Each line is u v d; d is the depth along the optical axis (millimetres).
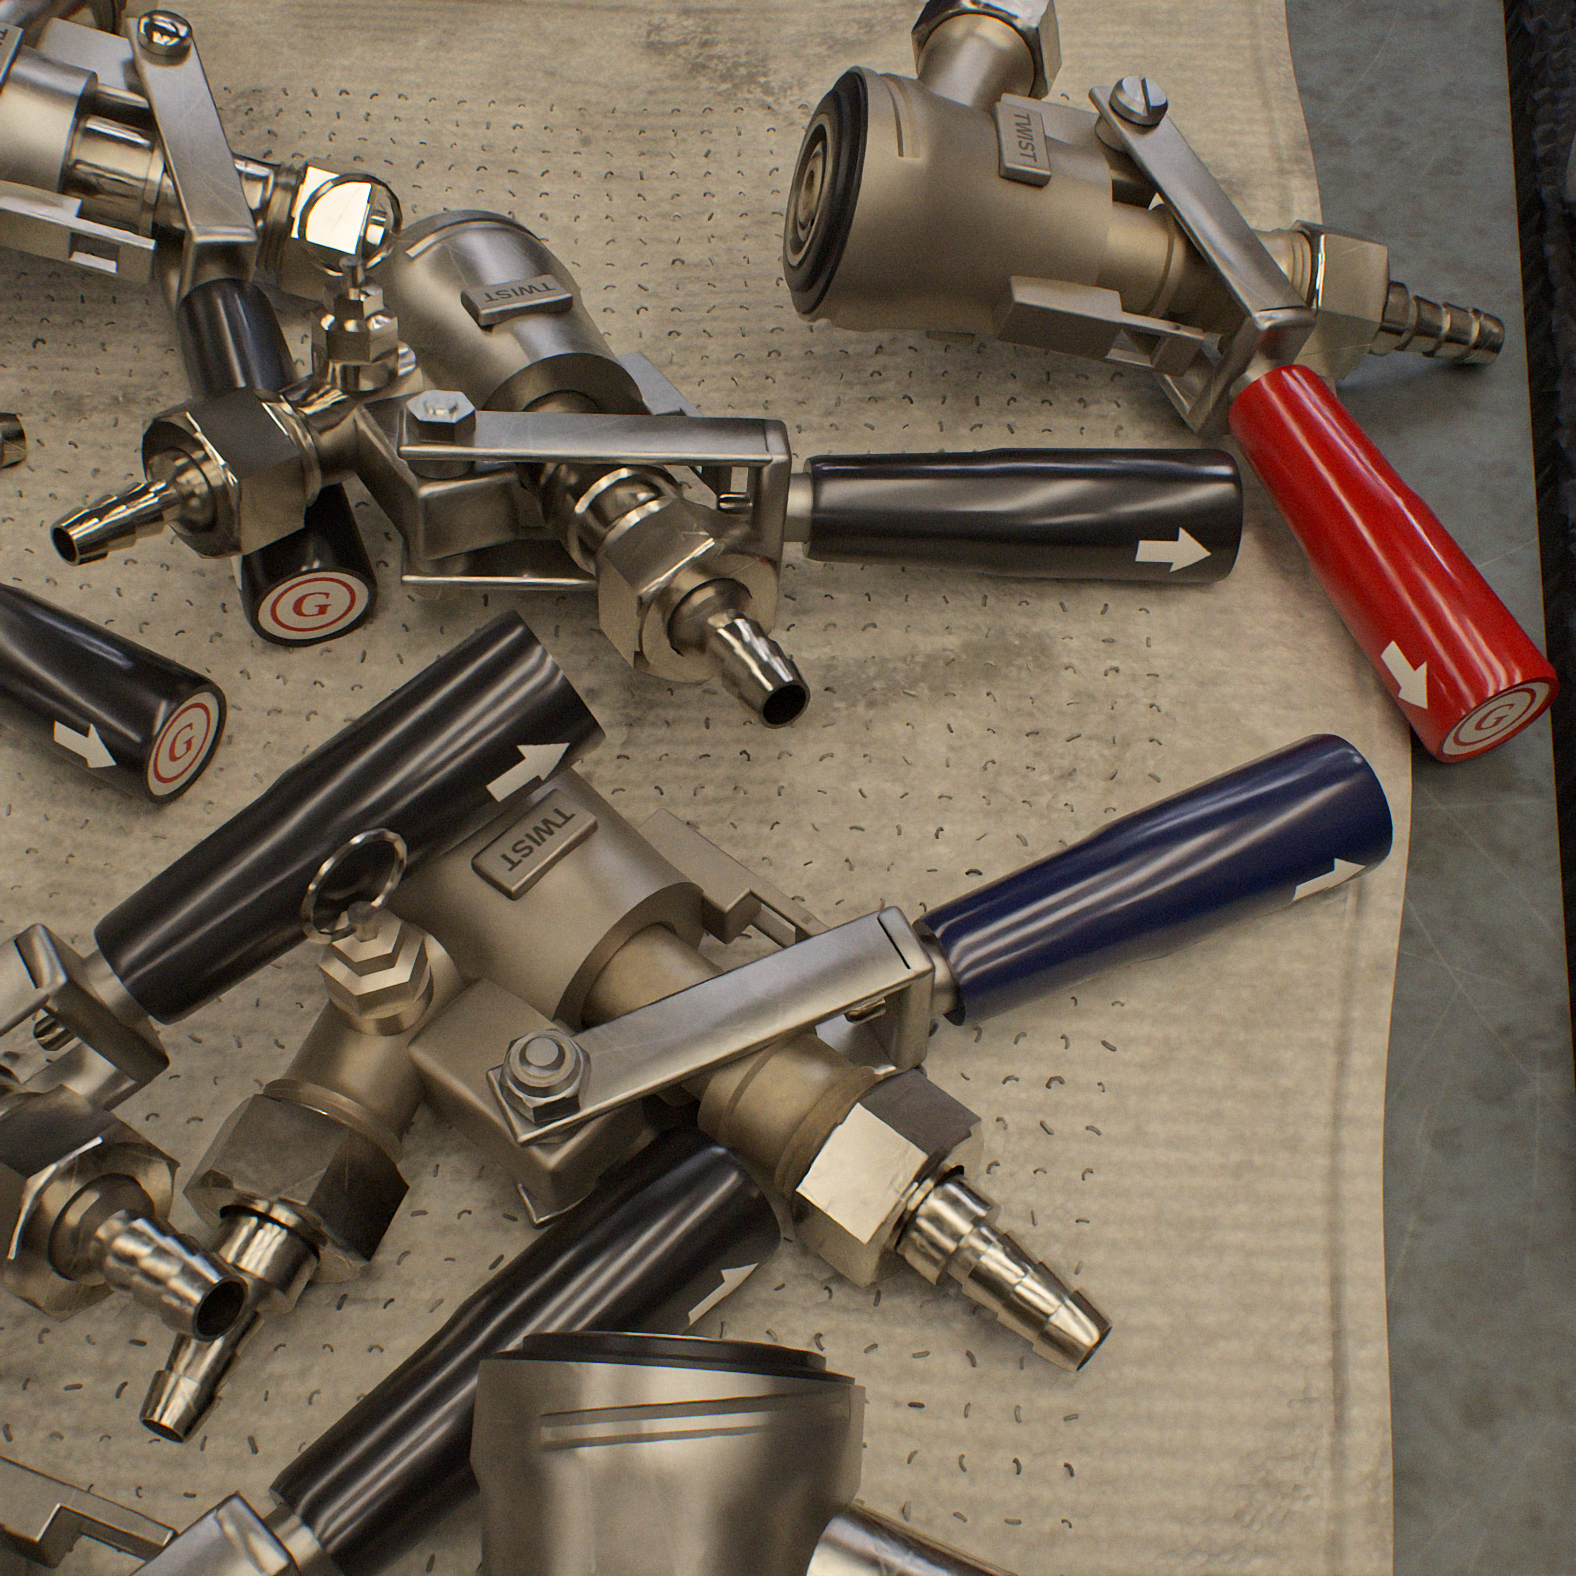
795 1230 325
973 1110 346
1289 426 394
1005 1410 317
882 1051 349
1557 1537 303
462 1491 298
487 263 410
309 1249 315
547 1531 247
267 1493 316
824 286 397
